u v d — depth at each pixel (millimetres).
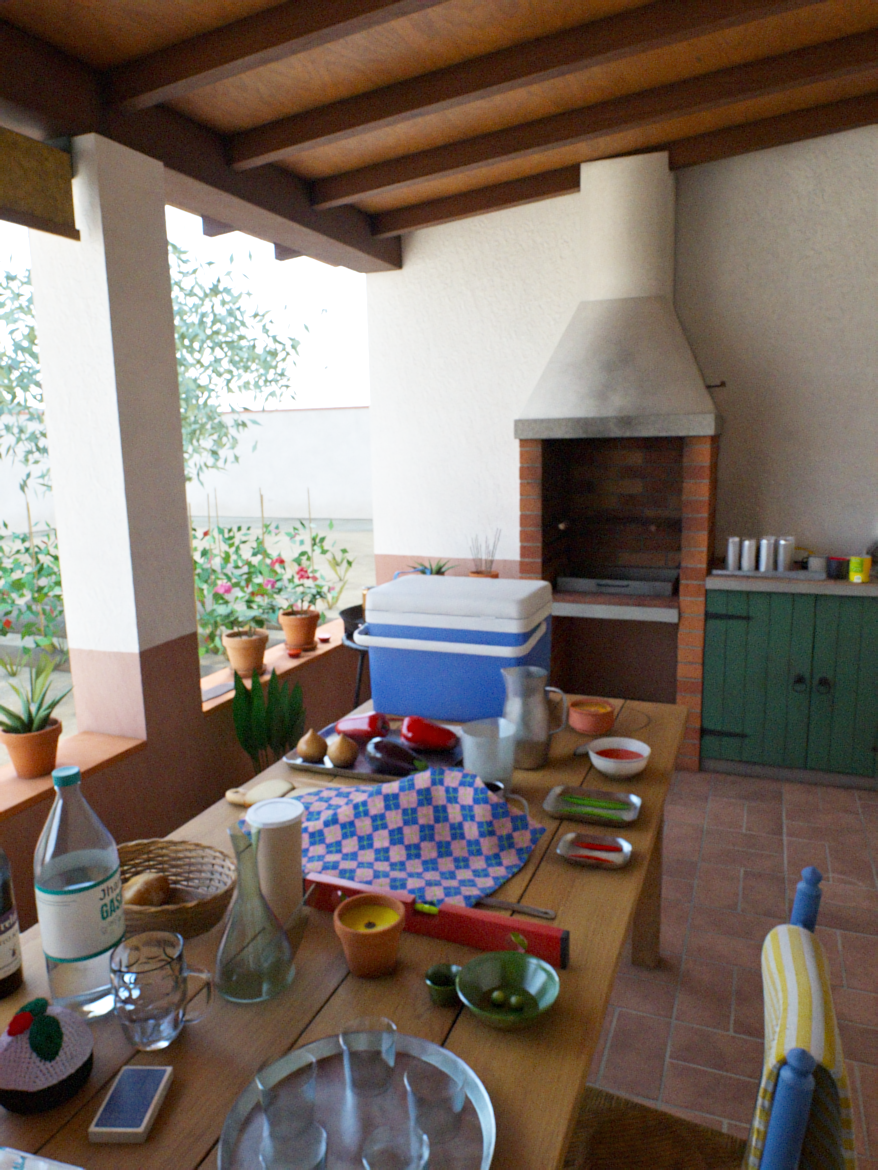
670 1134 1133
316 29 2149
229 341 7785
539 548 3770
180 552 2814
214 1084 977
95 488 2594
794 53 2769
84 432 2572
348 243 3858
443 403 4474
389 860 1471
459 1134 894
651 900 2286
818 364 3762
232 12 2189
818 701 3434
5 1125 922
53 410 2604
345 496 15823
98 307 2469
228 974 1182
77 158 2406
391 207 3969
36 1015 958
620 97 2997
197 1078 987
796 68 2775
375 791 1541
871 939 2434
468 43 2494
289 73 2554
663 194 3535
